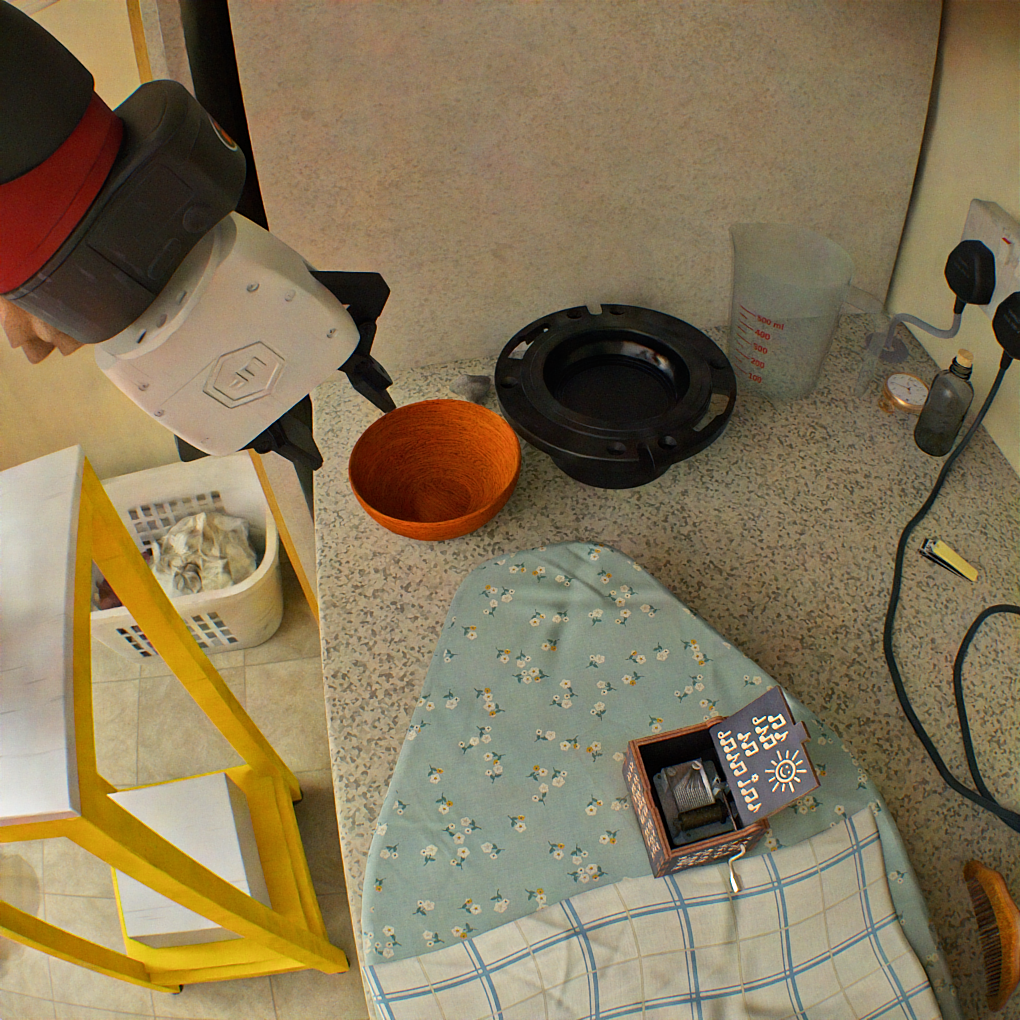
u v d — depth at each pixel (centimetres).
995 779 40.9
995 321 51.9
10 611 53.2
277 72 46.5
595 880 34.8
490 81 50.9
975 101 51.4
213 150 24.7
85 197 21.5
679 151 58.0
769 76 53.5
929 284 67.4
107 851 48.5
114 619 126.7
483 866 35.5
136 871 52.8
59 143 19.3
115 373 29.8
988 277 52.9
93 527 69.5
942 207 61.7
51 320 25.0
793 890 33.5
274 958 96.3
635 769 35.3
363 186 55.3
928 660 47.6
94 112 21.0
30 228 20.3
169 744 136.2
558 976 31.2
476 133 53.9
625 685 42.3
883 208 65.0
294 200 54.7
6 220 19.4
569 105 53.5
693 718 40.7
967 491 57.7
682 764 36.6
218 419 35.2
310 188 54.3
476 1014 29.9
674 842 34.8
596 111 54.2
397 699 47.6
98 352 30.2
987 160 52.9
